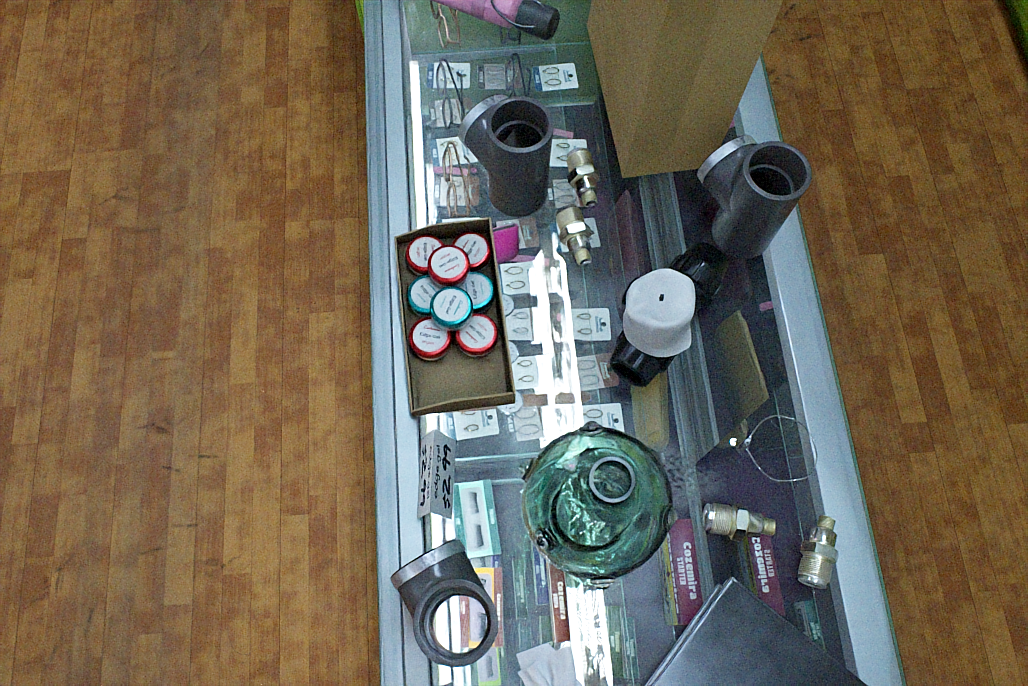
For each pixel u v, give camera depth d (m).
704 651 0.819
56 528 1.811
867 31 2.308
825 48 2.286
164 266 2.036
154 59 2.255
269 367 1.946
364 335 1.976
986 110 2.219
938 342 1.981
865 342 1.980
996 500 1.848
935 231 2.087
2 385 1.925
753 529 0.859
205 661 1.718
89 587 1.768
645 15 0.838
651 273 0.847
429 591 0.725
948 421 1.912
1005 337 1.987
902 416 1.916
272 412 1.908
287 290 2.015
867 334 1.987
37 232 2.066
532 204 0.998
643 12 0.845
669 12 0.766
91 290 2.012
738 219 0.932
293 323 1.985
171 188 2.113
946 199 2.120
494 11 1.084
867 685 0.808
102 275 2.026
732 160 0.926
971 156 2.167
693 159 1.023
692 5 0.768
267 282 2.022
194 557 1.792
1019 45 2.298
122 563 1.786
